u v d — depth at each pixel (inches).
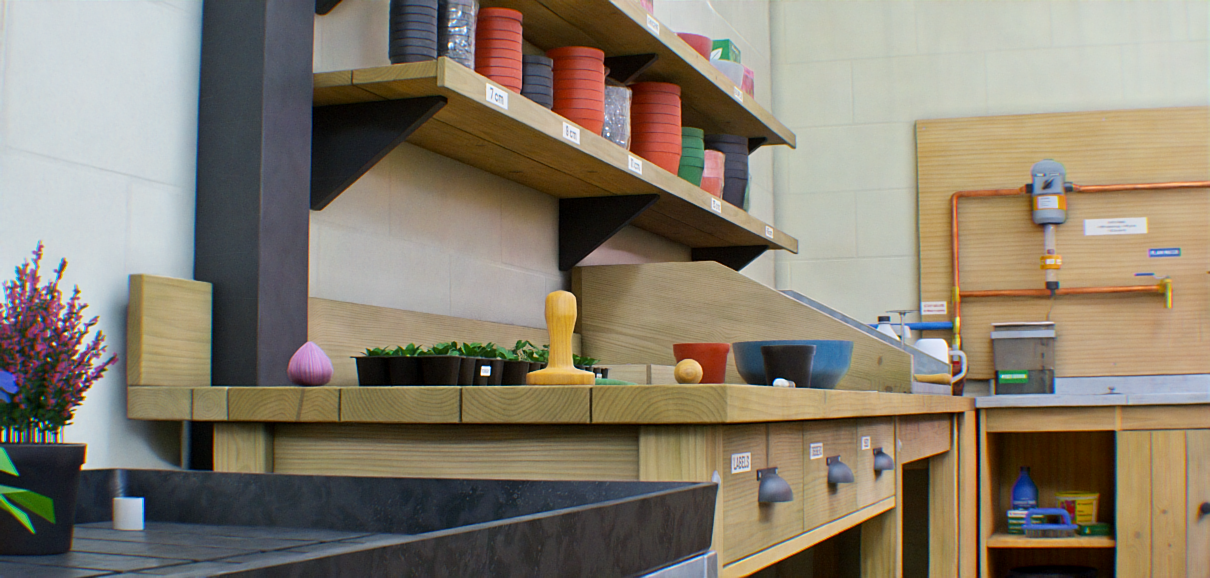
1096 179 181.49
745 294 115.38
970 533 156.30
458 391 59.75
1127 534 156.35
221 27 72.51
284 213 72.86
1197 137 177.50
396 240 93.03
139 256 67.81
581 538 38.79
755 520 65.48
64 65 62.79
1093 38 184.27
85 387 46.42
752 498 65.04
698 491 49.43
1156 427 156.94
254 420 62.83
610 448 59.24
